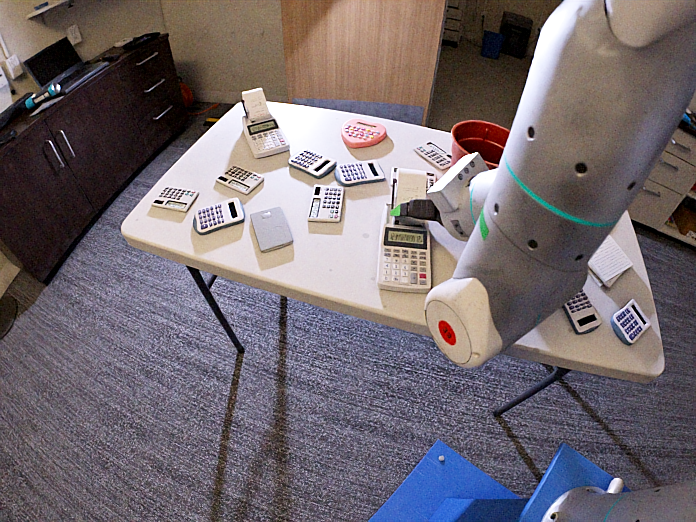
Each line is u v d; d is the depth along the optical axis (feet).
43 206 4.082
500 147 2.204
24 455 2.859
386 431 3.610
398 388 3.930
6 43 3.128
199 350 4.132
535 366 4.067
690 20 0.246
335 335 4.346
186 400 3.713
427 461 3.353
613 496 0.919
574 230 0.643
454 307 1.050
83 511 2.628
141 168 6.370
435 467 3.308
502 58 11.375
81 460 3.026
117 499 2.826
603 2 0.344
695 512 0.473
